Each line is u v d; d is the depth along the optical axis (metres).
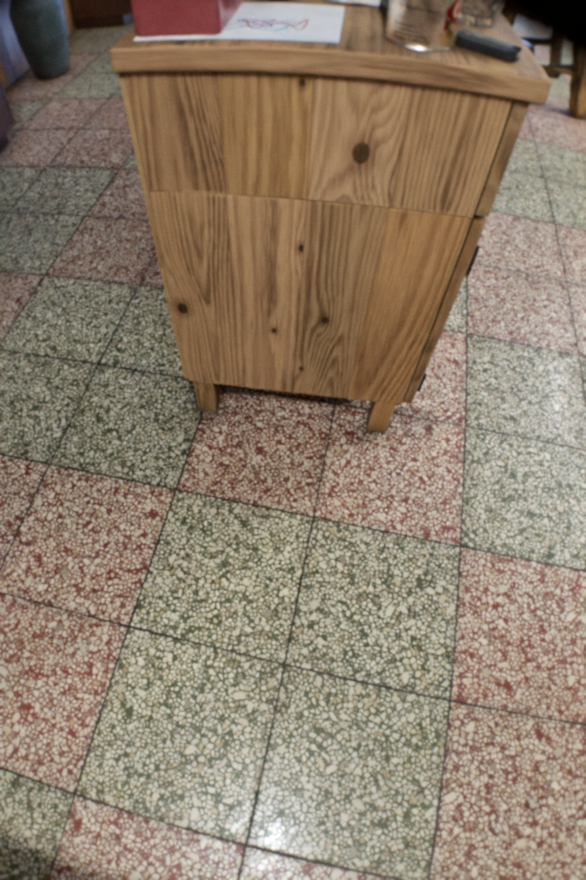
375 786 0.770
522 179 1.562
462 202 0.595
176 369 1.189
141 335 1.245
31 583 0.948
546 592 0.908
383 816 0.748
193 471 1.055
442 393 1.132
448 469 1.039
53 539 0.991
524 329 1.224
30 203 1.560
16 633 0.903
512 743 0.789
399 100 0.500
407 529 0.978
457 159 0.547
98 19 2.426
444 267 0.688
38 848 0.735
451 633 0.881
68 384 1.178
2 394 1.172
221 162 0.604
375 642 0.879
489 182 0.565
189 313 0.858
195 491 1.032
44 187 1.603
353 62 0.467
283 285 0.770
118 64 0.500
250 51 0.473
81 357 1.217
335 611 0.907
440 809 0.749
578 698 0.816
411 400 0.971
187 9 0.463
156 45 0.481
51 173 1.647
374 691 0.840
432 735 0.803
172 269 0.776
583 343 1.200
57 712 0.837
